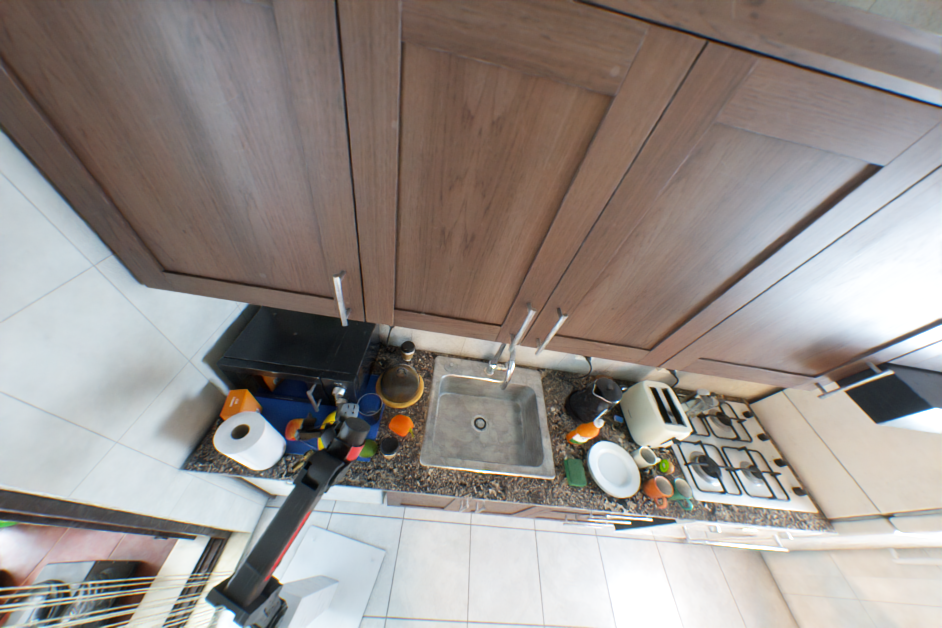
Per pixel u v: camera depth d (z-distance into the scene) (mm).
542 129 408
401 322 744
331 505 1628
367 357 1104
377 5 320
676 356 790
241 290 685
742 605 1668
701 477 1224
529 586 1549
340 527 1570
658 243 536
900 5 509
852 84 348
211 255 618
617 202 474
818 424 1310
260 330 1032
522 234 537
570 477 1101
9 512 716
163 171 484
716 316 663
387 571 1484
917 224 482
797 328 690
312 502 560
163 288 695
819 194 454
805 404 1366
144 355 739
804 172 431
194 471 927
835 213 468
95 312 615
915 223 481
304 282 664
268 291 682
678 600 1628
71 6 339
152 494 841
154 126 432
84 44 365
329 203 503
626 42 331
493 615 1447
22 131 441
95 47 367
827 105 364
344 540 1527
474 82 372
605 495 1108
